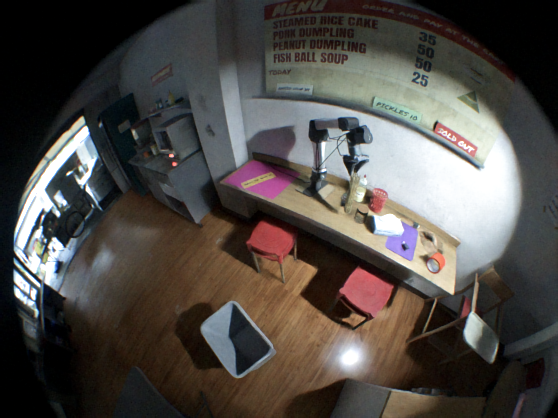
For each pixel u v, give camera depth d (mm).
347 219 1035
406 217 1073
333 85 628
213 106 888
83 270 1619
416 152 729
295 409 1151
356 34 298
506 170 410
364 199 1130
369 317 1106
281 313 1540
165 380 1155
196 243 1870
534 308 627
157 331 1375
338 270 1746
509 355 1007
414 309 1557
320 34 354
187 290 1603
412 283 1554
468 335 723
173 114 1233
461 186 691
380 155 872
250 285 1654
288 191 1142
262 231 1360
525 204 411
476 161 501
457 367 1227
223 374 1261
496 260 793
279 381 1265
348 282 1177
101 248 1841
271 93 775
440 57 205
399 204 1044
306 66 570
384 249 943
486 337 699
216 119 991
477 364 1196
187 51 423
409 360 1324
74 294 1383
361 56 414
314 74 604
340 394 1204
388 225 942
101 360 1060
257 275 1704
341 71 536
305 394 1216
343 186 1182
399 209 1069
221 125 1028
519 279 687
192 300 1557
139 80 736
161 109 1048
